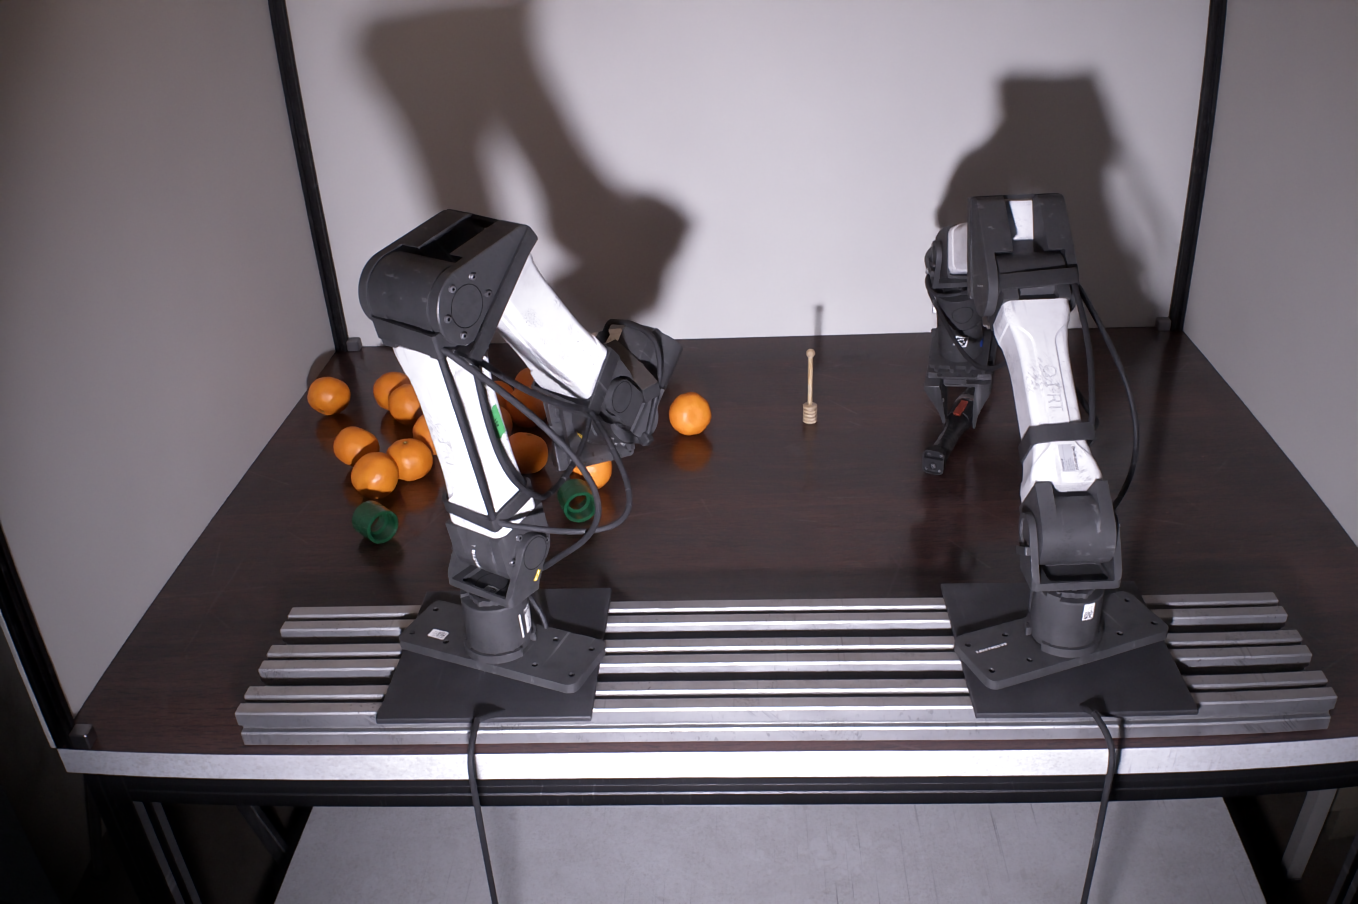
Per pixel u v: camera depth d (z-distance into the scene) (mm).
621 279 1843
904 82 1682
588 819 1689
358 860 1638
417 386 959
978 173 1743
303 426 1667
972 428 1577
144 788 1122
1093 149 1719
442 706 1055
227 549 1388
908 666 1093
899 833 1642
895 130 1716
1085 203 1760
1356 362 1283
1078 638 1057
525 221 1802
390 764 1074
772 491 1452
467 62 1688
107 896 1865
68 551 1128
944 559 1307
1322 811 1702
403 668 1105
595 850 1638
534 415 920
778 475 1487
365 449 1516
